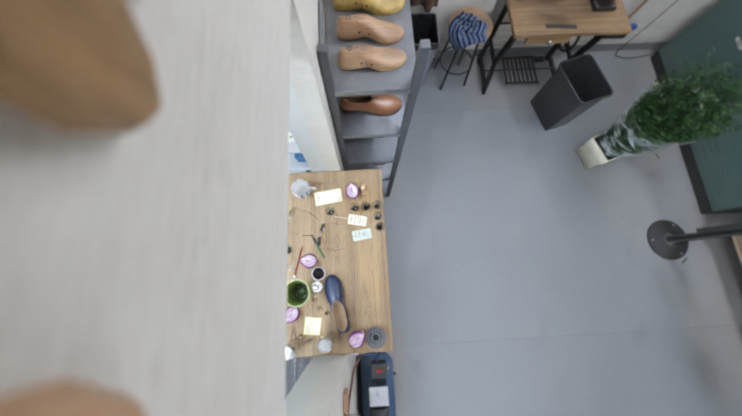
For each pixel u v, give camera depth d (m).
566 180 2.586
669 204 2.543
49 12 0.076
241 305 0.276
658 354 2.259
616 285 2.378
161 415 0.165
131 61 0.114
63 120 0.094
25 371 0.102
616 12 2.084
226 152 0.261
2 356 0.096
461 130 2.690
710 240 2.472
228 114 0.269
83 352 0.123
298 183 1.488
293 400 0.870
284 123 0.464
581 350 2.261
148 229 0.163
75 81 0.089
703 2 2.420
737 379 2.224
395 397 2.173
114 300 0.139
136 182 0.156
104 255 0.135
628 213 2.521
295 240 1.458
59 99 0.087
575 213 2.516
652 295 2.362
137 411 0.113
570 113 2.382
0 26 0.066
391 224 2.478
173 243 0.183
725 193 2.331
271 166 0.387
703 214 2.525
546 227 2.485
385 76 1.069
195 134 0.213
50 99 0.085
